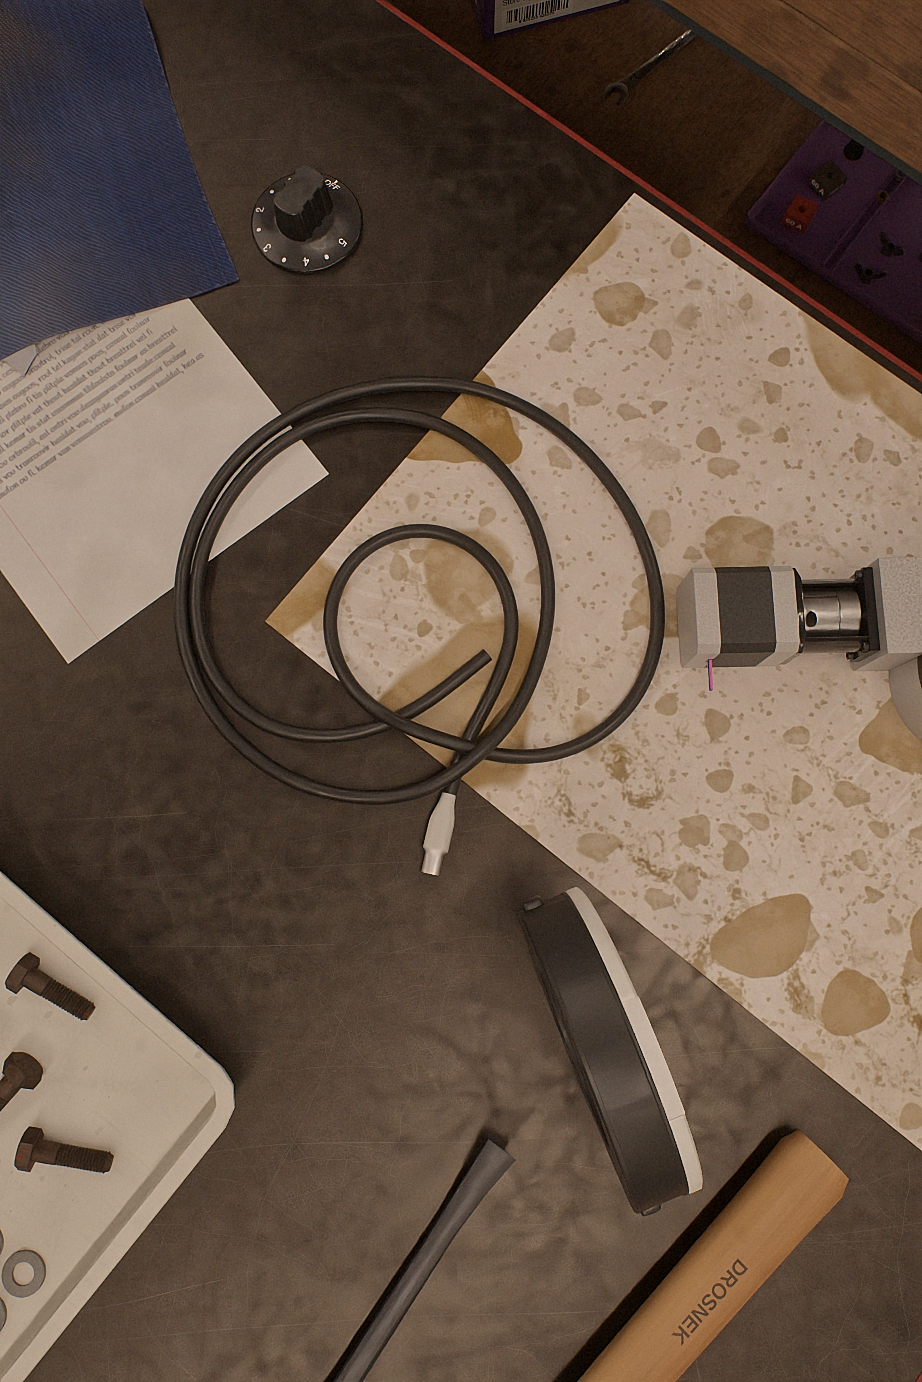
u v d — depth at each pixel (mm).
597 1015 366
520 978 500
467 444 540
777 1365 468
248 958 502
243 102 589
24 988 497
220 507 536
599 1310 473
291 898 508
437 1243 469
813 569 534
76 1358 471
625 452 546
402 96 589
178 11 600
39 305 555
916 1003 494
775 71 517
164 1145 483
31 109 567
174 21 599
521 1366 469
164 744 522
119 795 517
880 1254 476
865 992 495
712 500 541
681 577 533
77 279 563
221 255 569
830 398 551
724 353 556
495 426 549
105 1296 475
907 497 540
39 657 531
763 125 990
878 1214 479
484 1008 497
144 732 523
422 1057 494
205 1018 498
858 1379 467
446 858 511
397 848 512
